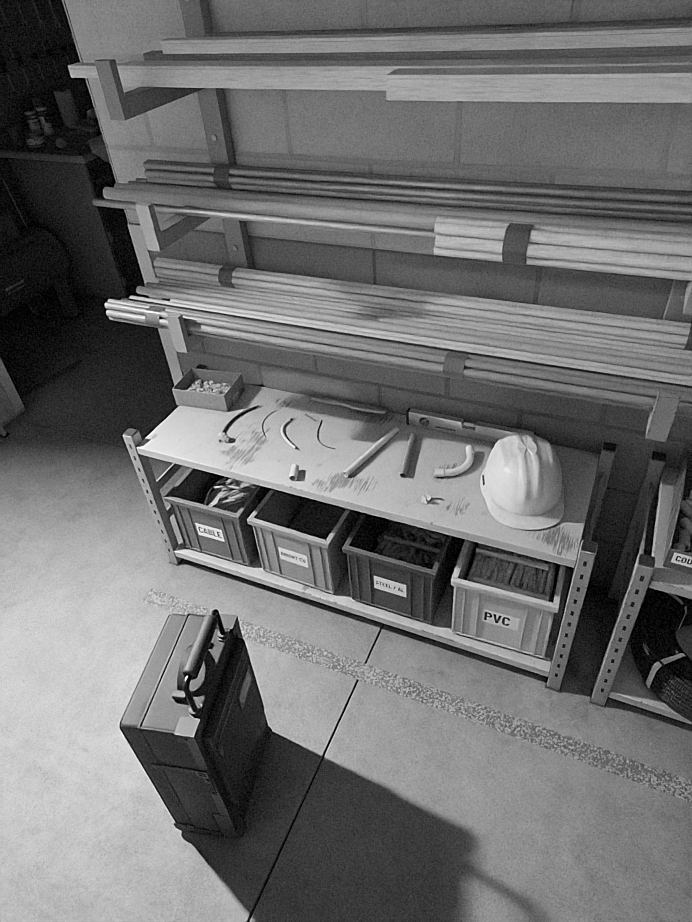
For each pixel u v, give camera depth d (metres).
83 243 4.055
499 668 2.009
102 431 3.127
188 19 1.556
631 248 1.180
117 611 2.286
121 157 1.925
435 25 1.385
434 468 1.875
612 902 1.532
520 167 1.491
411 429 2.024
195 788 1.502
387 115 1.539
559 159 1.447
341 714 1.933
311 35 1.367
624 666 1.898
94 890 1.628
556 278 1.614
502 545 1.652
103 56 1.750
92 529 2.612
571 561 1.587
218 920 1.559
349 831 1.685
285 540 2.094
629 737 1.820
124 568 2.439
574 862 1.598
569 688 1.943
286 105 1.626
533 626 1.854
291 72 1.315
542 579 1.933
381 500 1.789
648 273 1.195
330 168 1.679
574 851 1.616
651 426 1.337
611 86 1.047
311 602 2.253
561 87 1.075
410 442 1.945
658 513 1.679
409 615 2.067
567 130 1.406
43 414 3.276
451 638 2.011
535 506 1.664
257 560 2.314
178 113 1.760
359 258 1.806
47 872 1.667
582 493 1.754
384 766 1.805
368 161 1.627
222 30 1.576
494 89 1.116
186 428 2.115
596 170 1.432
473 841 1.647
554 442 1.922
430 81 1.148
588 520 2.001
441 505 1.757
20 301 3.720
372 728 1.891
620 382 1.367
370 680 2.008
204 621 1.408
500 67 1.160
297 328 1.641
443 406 2.009
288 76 1.322
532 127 1.429
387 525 2.337
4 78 3.779
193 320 1.731
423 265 1.739
